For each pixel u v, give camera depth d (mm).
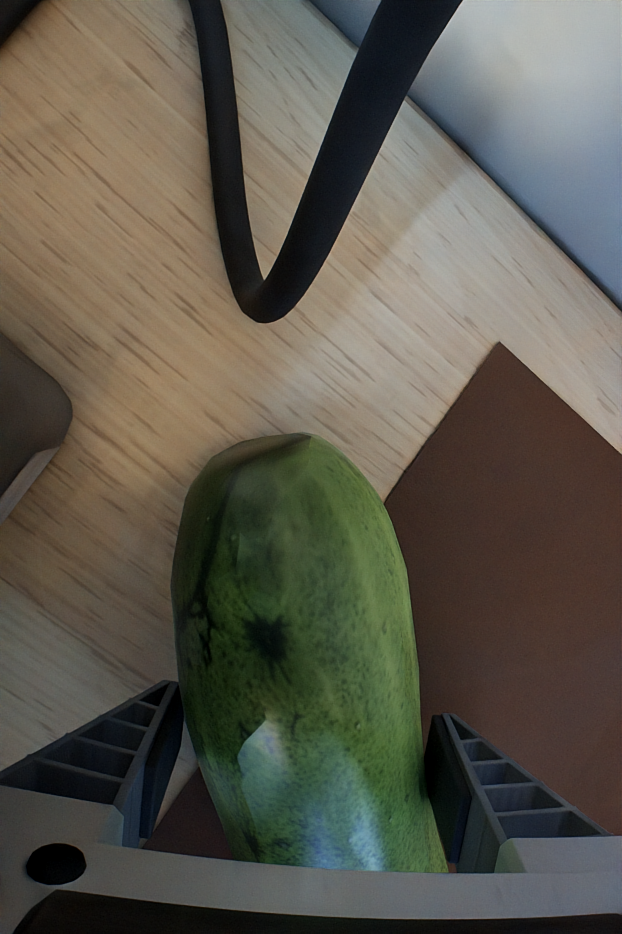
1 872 55
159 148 143
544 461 181
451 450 170
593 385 191
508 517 176
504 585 174
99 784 89
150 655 136
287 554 107
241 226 142
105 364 136
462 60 152
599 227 176
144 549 137
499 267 179
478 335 176
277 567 106
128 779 90
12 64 128
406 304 167
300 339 155
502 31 138
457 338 173
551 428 183
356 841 110
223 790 109
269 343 152
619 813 187
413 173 170
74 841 63
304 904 64
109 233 137
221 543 107
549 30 130
